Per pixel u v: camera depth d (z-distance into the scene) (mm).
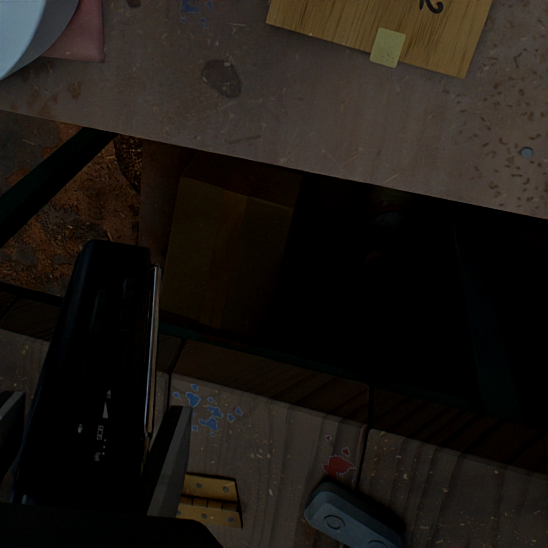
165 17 477
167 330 583
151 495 148
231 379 501
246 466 508
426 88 451
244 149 495
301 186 1141
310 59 463
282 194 1096
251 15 463
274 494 511
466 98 447
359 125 469
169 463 160
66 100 517
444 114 454
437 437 473
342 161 481
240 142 494
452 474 467
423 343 1435
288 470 500
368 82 459
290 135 484
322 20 441
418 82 451
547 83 432
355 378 554
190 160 1223
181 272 1141
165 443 169
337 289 1237
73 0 466
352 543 481
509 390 556
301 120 478
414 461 471
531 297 657
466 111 450
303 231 1216
